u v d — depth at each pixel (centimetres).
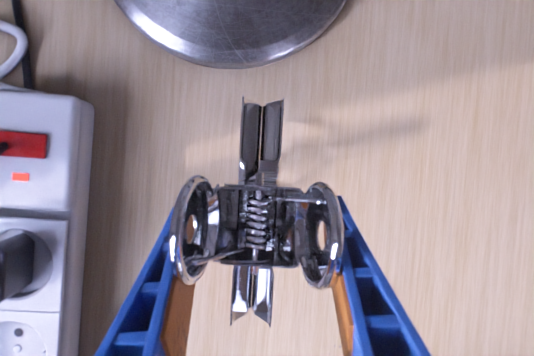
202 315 30.7
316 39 30.8
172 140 30.2
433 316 32.1
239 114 30.5
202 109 30.3
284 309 31.1
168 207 30.3
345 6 30.9
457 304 32.2
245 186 12.0
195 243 11.4
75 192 27.2
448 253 32.0
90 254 29.9
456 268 32.1
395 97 31.4
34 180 25.7
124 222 30.1
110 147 29.8
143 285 10.3
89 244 29.9
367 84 31.2
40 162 25.7
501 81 32.0
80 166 27.4
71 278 27.4
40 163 25.7
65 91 29.5
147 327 10.6
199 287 30.6
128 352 9.2
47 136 25.6
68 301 27.3
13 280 24.2
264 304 15.5
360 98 31.2
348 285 9.9
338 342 31.5
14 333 26.8
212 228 12.3
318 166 31.0
